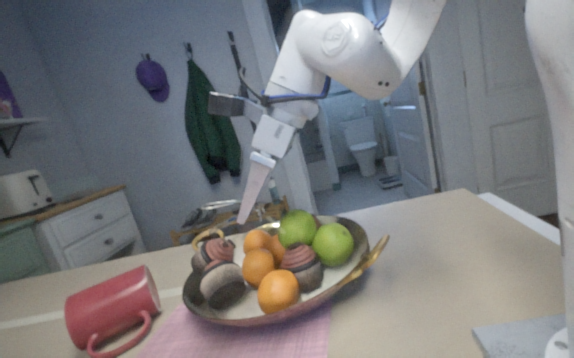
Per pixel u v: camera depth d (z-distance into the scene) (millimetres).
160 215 1986
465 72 1709
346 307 366
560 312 291
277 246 481
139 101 1821
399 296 364
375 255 338
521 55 1681
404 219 576
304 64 353
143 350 371
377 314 342
